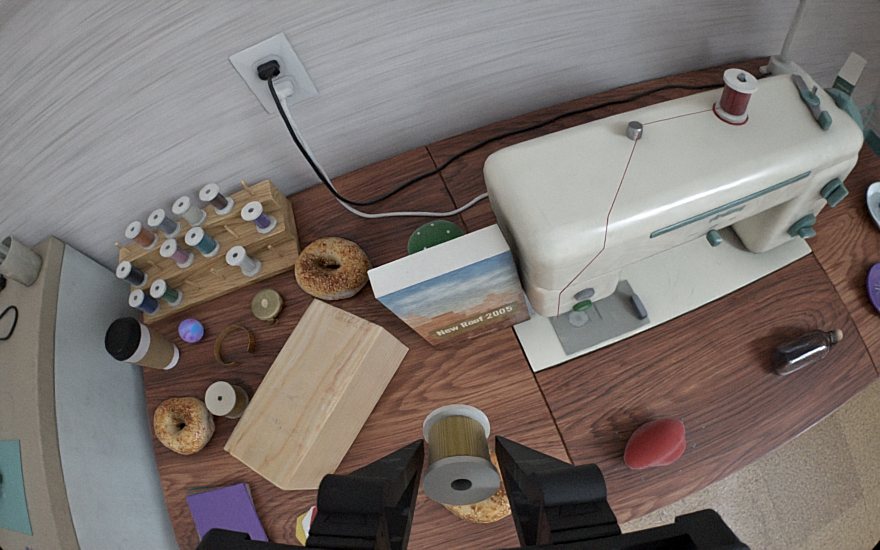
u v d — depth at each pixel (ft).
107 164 1.699
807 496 2.725
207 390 1.707
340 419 1.447
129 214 2.023
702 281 1.602
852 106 1.034
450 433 0.613
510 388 1.588
